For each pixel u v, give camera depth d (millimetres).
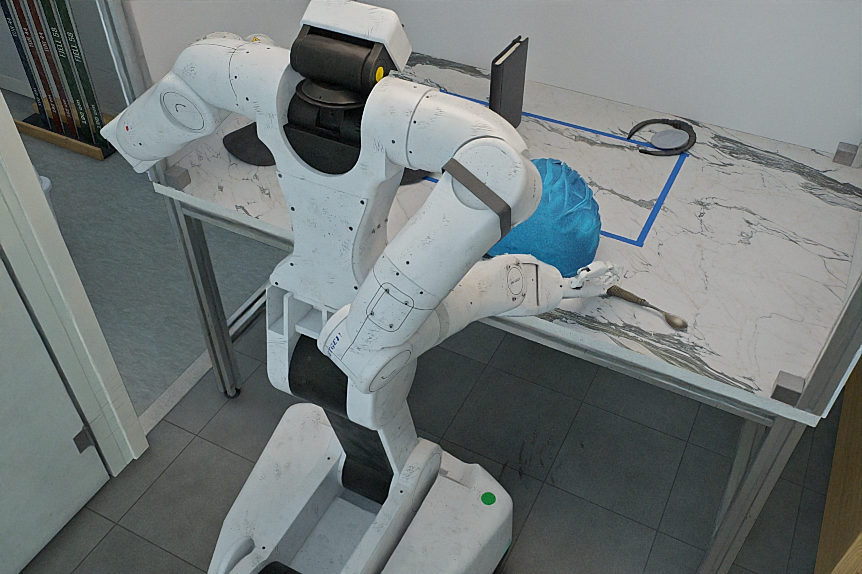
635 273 1519
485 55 2090
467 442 2131
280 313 1223
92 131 3139
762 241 1592
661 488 2031
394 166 983
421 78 2078
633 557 1891
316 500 1532
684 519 1967
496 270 1158
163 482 2035
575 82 2016
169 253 2698
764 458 1398
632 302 1446
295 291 1158
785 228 1623
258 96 992
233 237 2763
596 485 2036
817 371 1216
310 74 970
